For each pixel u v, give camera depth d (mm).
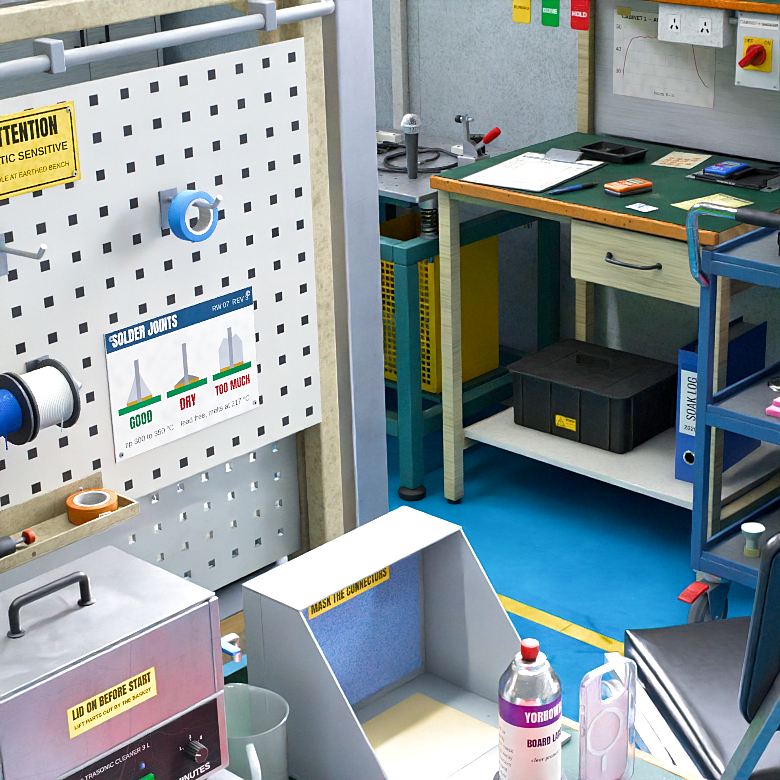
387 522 2038
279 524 2184
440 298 4249
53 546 1772
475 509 4398
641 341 4638
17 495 1802
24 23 1685
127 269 1840
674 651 2802
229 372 1981
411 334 4303
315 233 2037
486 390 4593
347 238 2095
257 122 1928
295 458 2177
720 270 3443
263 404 2035
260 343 2009
